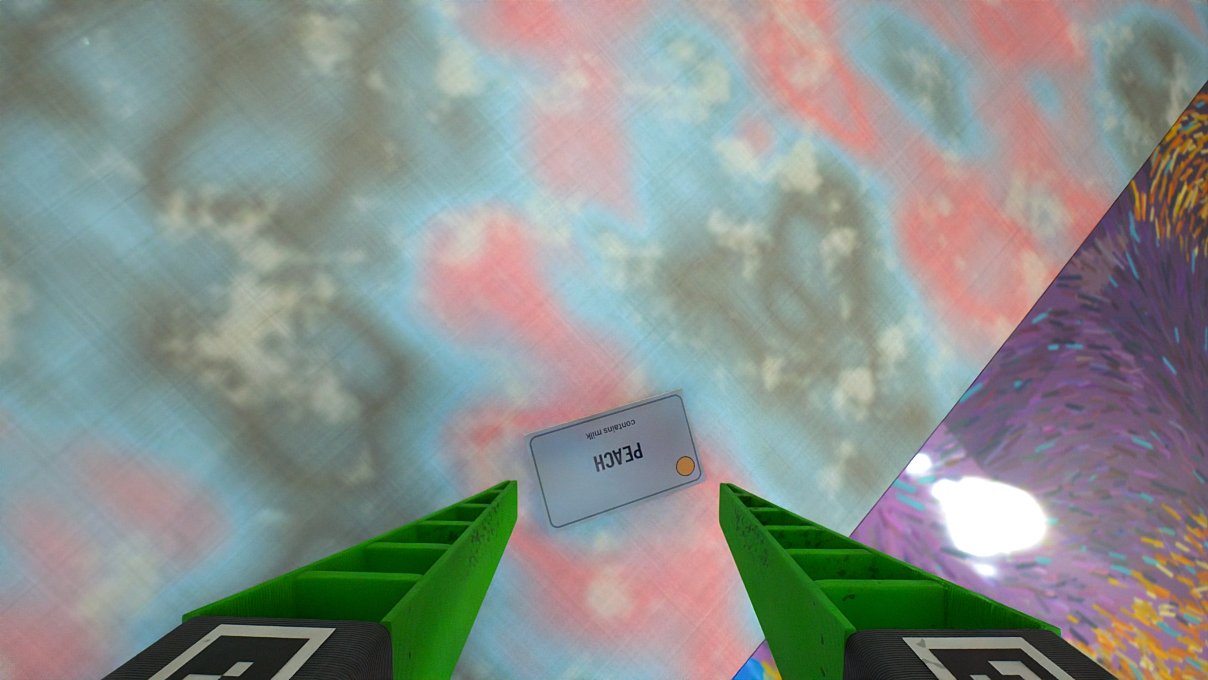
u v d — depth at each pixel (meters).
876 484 0.212
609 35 0.199
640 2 0.203
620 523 0.187
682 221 0.200
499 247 0.184
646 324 0.194
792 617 0.082
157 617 0.152
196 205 0.163
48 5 0.157
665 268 0.197
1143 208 0.258
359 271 0.173
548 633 0.178
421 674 0.073
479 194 0.183
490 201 0.184
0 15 0.154
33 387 0.149
